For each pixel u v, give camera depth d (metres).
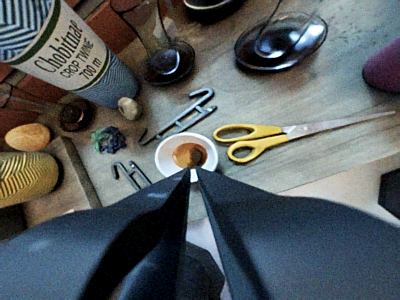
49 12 0.083
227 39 0.161
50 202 0.202
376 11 0.119
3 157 0.152
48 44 0.090
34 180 0.163
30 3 0.075
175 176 0.056
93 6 0.164
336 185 0.215
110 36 0.201
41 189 0.174
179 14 0.190
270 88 0.139
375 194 0.200
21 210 0.220
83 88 0.135
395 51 0.092
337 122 0.111
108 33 0.196
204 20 0.175
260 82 0.143
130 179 0.173
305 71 0.131
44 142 0.234
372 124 0.110
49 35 0.087
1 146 0.319
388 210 0.190
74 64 0.109
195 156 0.126
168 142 0.113
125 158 0.188
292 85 0.133
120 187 0.185
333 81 0.123
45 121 0.264
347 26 0.124
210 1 0.162
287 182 0.124
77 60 0.108
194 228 0.278
